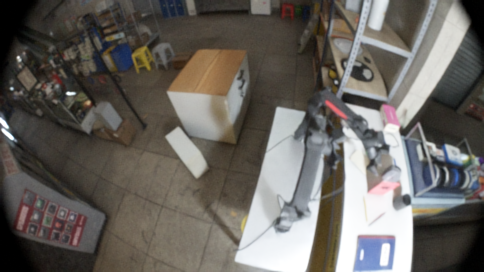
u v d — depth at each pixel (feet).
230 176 6.481
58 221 3.199
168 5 15.867
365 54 5.028
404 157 3.019
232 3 14.818
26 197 2.195
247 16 15.181
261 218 2.993
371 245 2.166
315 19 8.525
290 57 10.452
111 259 4.599
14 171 1.988
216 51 6.559
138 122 8.292
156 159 7.036
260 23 13.895
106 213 5.673
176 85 5.552
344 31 5.977
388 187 2.391
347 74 3.727
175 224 5.545
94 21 19.015
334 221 3.086
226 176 6.489
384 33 3.066
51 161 7.278
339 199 3.157
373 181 2.846
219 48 11.574
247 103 8.125
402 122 3.761
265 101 8.401
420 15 2.085
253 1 14.122
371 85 4.094
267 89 8.856
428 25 1.923
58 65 5.288
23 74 5.906
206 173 6.595
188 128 7.101
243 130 7.562
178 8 16.161
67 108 6.195
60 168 6.959
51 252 2.628
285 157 3.627
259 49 11.141
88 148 7.624
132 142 7.616
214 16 15.933
